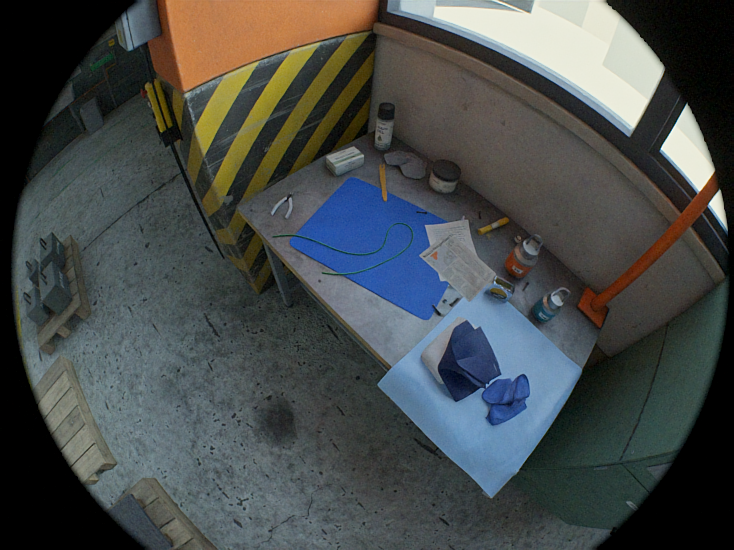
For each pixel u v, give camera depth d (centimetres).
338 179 115.3
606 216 82.9
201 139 85.5
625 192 72.3
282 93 96.1
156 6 43.9
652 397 58.2
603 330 107.4
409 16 87.4
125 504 86.7
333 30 88.0
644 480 45.3
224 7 56.0
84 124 266.0
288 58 86.1
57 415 104.4
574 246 100.4
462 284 96.6
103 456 104.4
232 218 121.3
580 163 80.4
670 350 63.0
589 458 66.7
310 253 98.3
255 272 158.3
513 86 78.3
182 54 59.0
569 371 83.1
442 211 111.0
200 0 49.0
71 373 127.7
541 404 78.2
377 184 115.3
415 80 107.6
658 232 68.2
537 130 85.6
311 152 129.5
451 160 122.3
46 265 140.1
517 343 87.7
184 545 87.6
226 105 83.5
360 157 115.2
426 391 79.4
